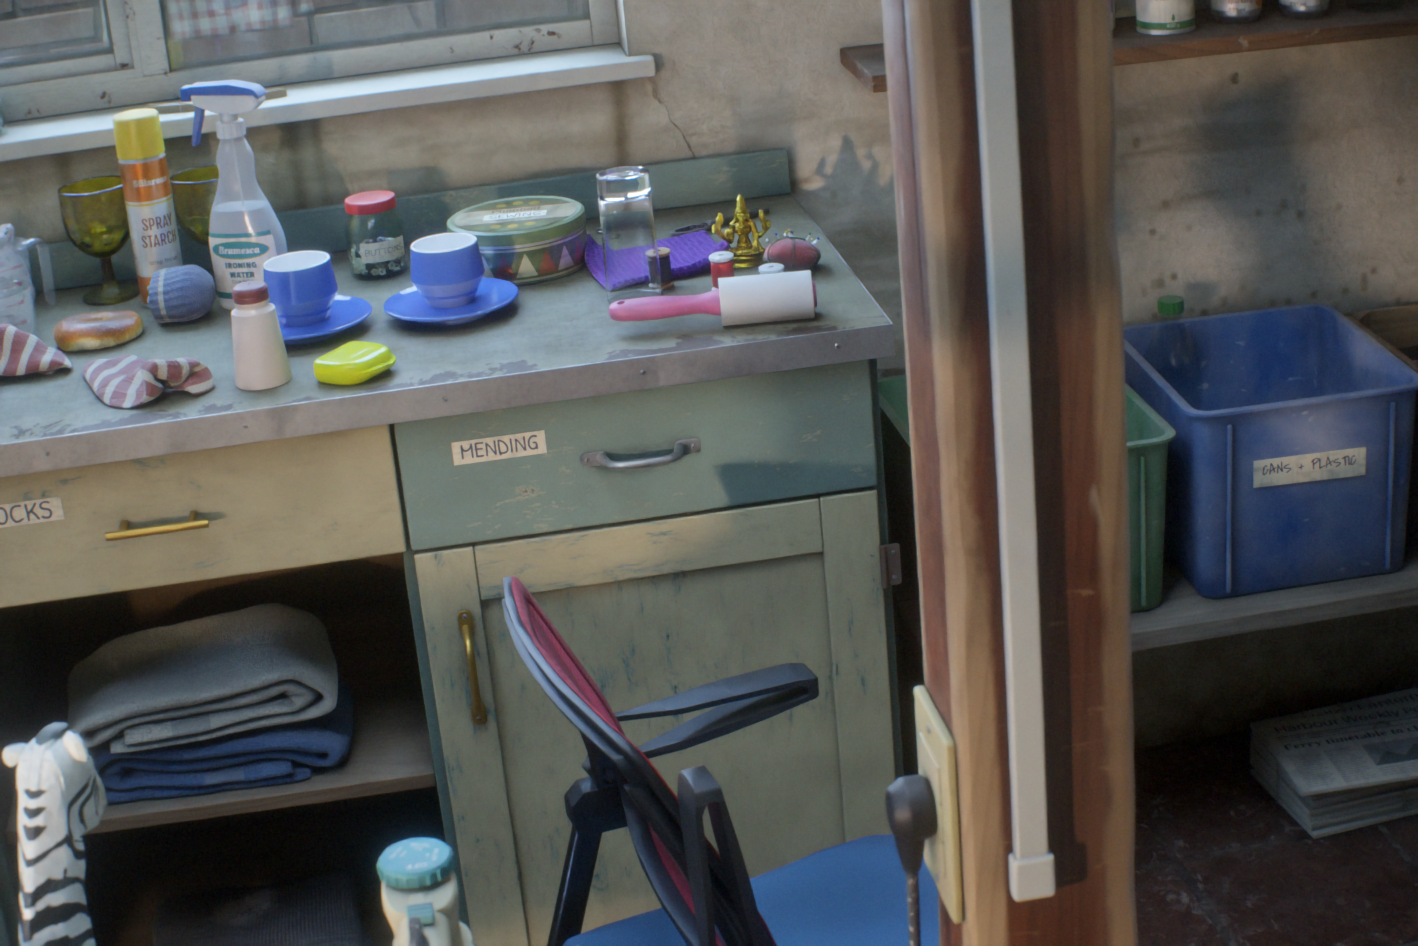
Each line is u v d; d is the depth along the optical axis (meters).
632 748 1.873
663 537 2.636
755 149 3.097
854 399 2.616
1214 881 3.136
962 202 1.190
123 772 2.737
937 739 1.326
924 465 1.295
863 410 2.622
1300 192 3.237
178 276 2.785
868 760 2.772
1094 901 1.344
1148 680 3.459
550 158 3.059
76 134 2.921
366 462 2.552
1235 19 3.010
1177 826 3.277
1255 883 3.121
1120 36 2.996
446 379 2.523
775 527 2.653
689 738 2.357
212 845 3.237
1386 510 3.001
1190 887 3.132
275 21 4.223
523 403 2.531
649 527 2.629
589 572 2.636
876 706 2.749
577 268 2.852
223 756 2.739
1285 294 3.285
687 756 2.741
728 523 2.642
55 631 3.152
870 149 3.122
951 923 1.393
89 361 2.697
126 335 2.741
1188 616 2.979
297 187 3.019
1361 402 2.937
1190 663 3.461
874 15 3.061
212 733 2.714
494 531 2.602
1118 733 1.309
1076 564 1.269
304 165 3.011
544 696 2.686
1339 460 2.962
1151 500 2.943
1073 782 1.315
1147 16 2.988
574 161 3.065
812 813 2.792
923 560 1.333
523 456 2.578
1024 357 1.212
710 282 2.766
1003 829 1.318
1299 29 2.960
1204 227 3.232
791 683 2.371
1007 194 1.181
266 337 2.532
